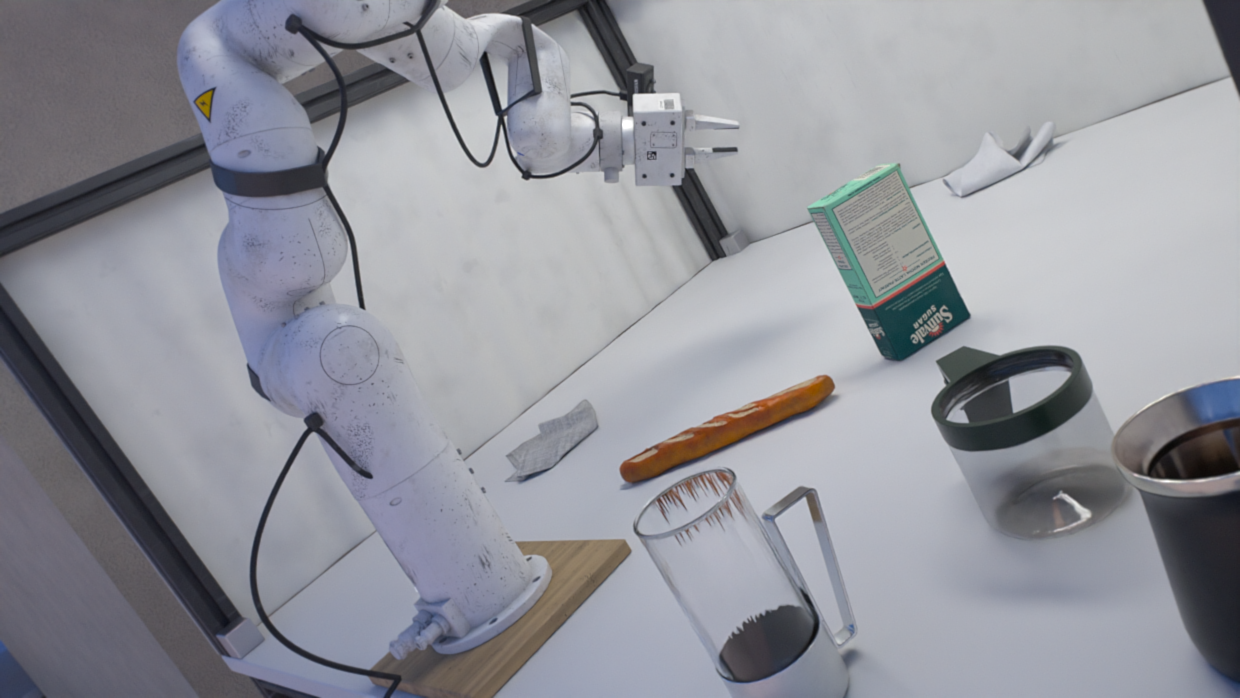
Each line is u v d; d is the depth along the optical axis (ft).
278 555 4.203
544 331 5.330
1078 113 4.479
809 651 1.682
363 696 2.857
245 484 4.166
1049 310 2.807
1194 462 1.409
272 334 2.723
